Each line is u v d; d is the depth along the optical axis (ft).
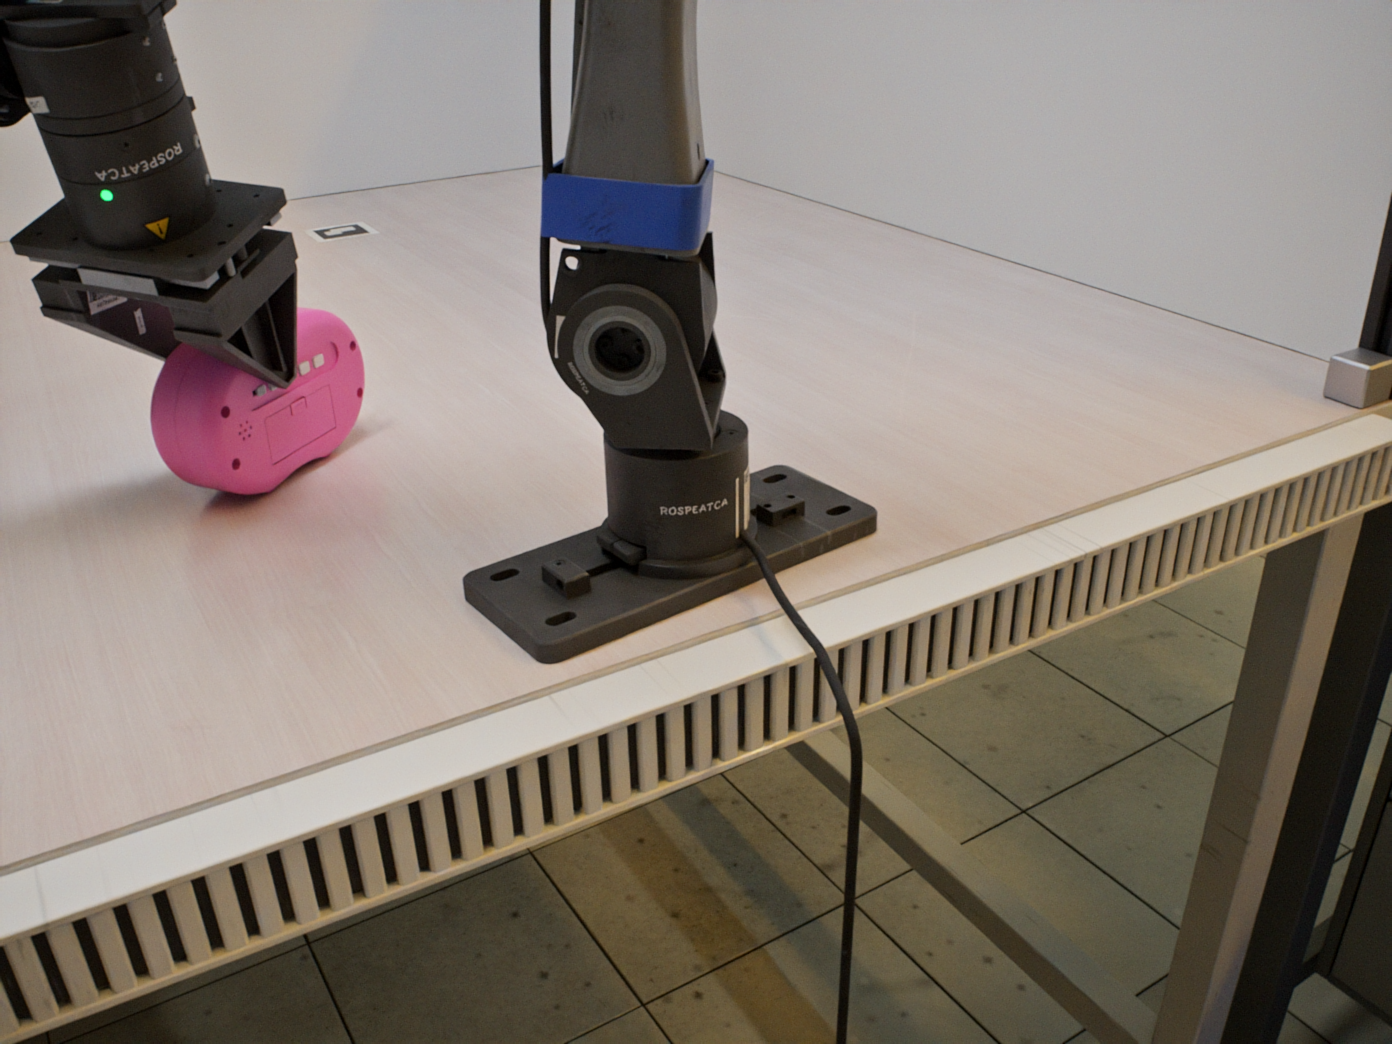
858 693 1.708
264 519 1.995
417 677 1.571
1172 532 1.952
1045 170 3.116
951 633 1.777
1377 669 3.192
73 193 1.629
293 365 2.017
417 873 1.431
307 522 1.981
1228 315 2.743
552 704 1.528
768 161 4.210
